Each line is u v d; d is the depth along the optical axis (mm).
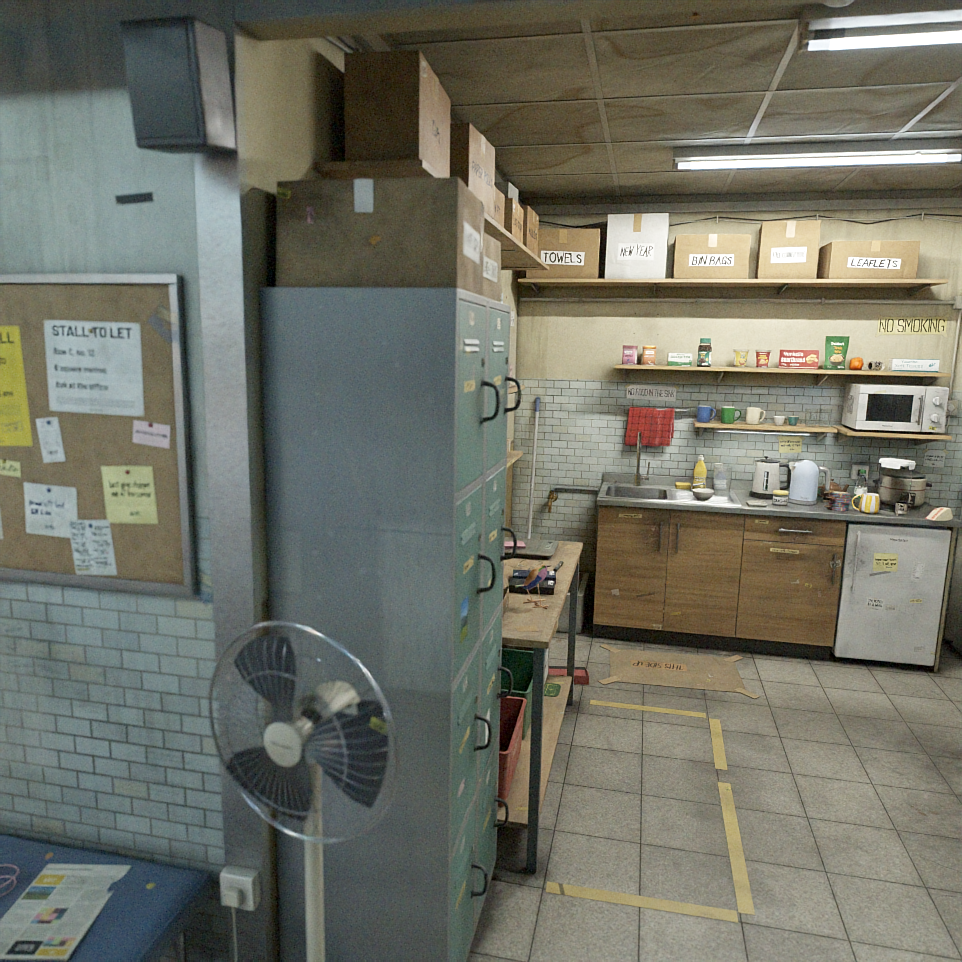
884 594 4032
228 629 1700
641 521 4255
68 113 1576
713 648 4331
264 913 1813
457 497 1630
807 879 2440
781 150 3326
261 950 1832
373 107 1863
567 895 2346
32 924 1609
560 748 3210
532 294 4724
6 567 1790
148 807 1837
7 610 1828
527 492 4944
